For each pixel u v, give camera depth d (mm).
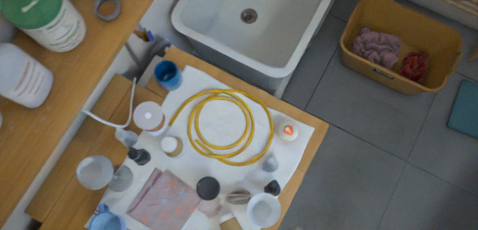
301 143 1198
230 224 1087
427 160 2073
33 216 1153
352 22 2053
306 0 1701
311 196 2033
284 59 1630
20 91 686
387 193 2031
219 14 1689
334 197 2030
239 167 1182
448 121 2108
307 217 2005
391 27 2187
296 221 2001
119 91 1252
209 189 1063
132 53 1229
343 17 2300
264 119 1220
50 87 766
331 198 2028
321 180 2053
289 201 1154
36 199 1166
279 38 1656
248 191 1135
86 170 1020
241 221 1140
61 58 788
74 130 1207
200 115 1227
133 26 813
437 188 2034
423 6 2309
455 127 2114
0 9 679
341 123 2133
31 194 1154
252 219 1063
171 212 1146
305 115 1223
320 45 2255
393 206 2013
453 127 2114
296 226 1994
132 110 1235
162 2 1341
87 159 1008
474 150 2083
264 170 1172
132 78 1408
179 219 1140
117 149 1203
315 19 1364
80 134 1217
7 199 716
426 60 2213
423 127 2120
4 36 781
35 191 1167
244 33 1664
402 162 2072
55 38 734
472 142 2094
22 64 668
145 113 1146
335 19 2297
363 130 2121
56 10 681
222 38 1660
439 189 2032
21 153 738
